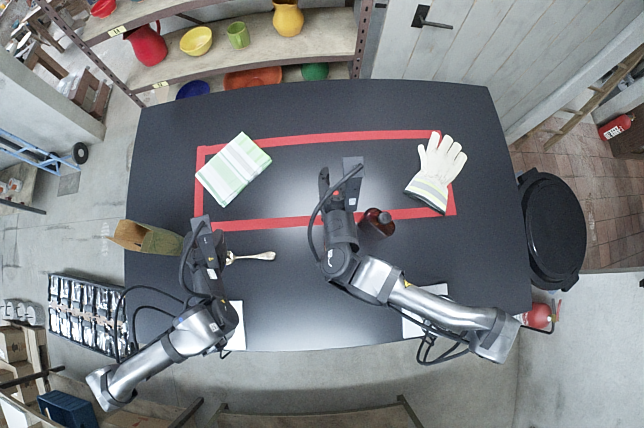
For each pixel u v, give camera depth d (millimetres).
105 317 1381
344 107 916
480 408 1388
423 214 841
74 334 1345
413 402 1420
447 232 830
